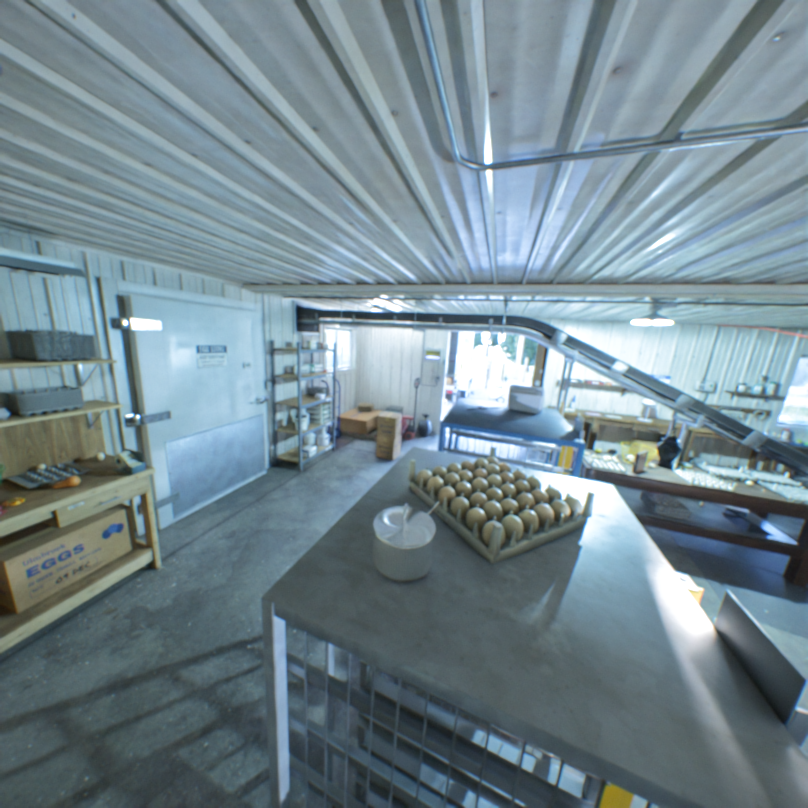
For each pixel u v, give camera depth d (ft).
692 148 2.485
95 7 1.664
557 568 1.759
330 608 1.411
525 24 1.614
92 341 6.560
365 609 1.417
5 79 2.211
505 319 11.333
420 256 6.075
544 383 17.374
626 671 1.213
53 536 6.106
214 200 4.080
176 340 8.816
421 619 1.384
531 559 1.820
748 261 5.235
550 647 1.291
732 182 2.935
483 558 1.803
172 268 8.774
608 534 2.117
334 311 13.713
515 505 2.096
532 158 2.620
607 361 10.467
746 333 14.096
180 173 3.418
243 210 4.353
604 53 1.682
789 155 2.498
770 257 4.849
